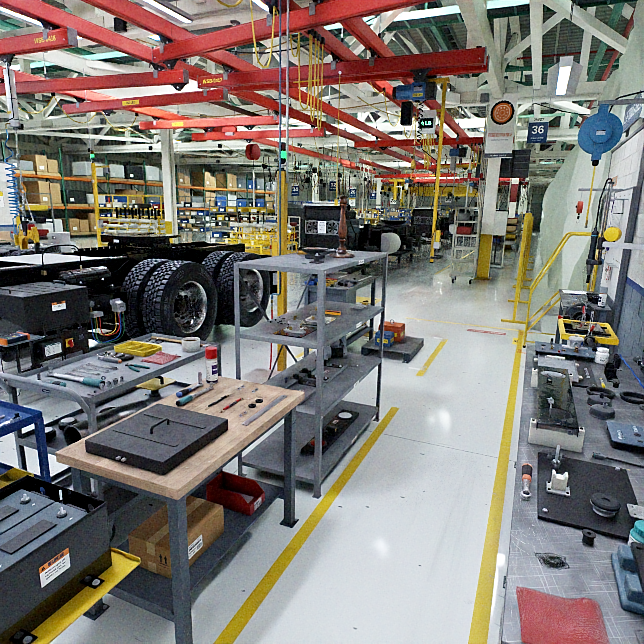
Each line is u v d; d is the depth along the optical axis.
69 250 11.382
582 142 4.397
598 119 4.301
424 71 5.994
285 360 4.746
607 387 2.549
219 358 3.264
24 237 6.337
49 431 2.622
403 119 6.317
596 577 1.215
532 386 2.528
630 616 1.099
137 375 2.704
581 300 5.062
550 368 2.503
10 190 11.256
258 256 6.752
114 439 1.959
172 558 1.856
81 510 1.624
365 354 6.023
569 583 1.193
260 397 2.564
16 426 2.041
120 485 1.897
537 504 1.503
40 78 8.590
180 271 5.273
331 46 6.108
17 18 6.793
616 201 4.760
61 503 1.655
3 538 1.476
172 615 1.934
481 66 5.991
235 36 5.169
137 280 5.253
